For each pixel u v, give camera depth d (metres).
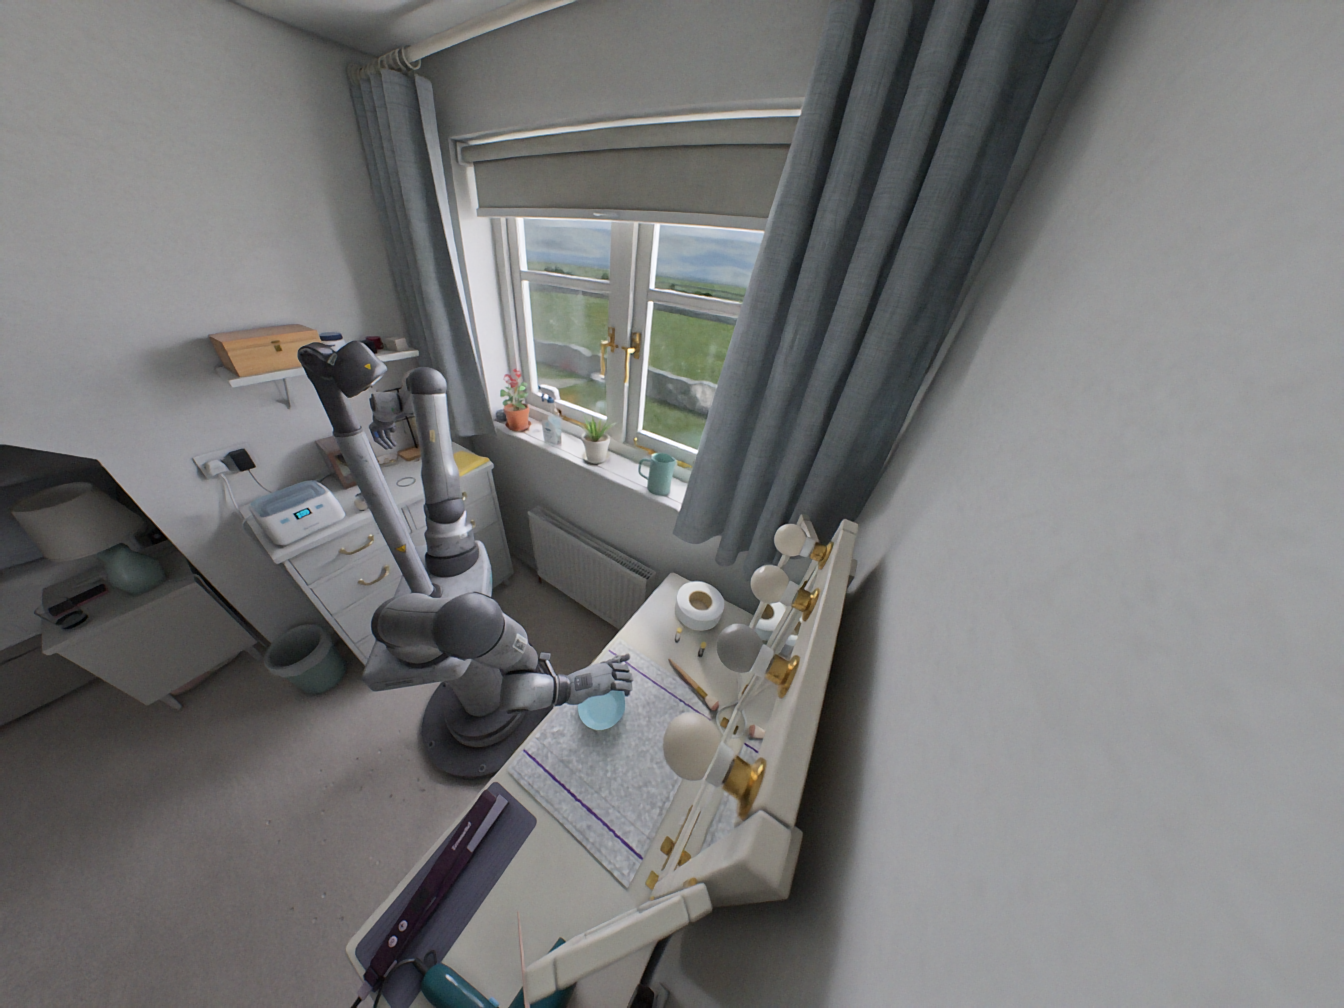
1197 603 0.082
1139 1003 0.058
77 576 1.070
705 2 0.568
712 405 0.810
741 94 0.615
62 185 0.603
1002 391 0.275
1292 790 0.053
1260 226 0.098
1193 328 0.113
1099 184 0.227
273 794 1.091
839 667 0.391
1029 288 0.300
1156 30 0.215
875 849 0.170
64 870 0.840
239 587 1.186
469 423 1.432
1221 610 0.076
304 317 1.070
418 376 0.856
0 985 0.700
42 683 1.094
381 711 1.373
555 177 0.962
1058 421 0.182
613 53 0.684
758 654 0.325
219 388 0.959
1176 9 0.199
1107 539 0.120
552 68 0.761
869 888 0.158
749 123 0.653
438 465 0.941
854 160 0.458
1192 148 0.141
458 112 0.949
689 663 0.948
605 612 1.708
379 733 1.307
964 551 0.230
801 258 0.633
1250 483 0.079
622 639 0.985
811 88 0.443
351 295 1.155
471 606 0.466
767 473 0.874
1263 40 0.124
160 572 1.103
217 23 0.669
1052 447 0.178
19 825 0.891
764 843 0.178
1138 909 0.065
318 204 0.978
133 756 1.081
